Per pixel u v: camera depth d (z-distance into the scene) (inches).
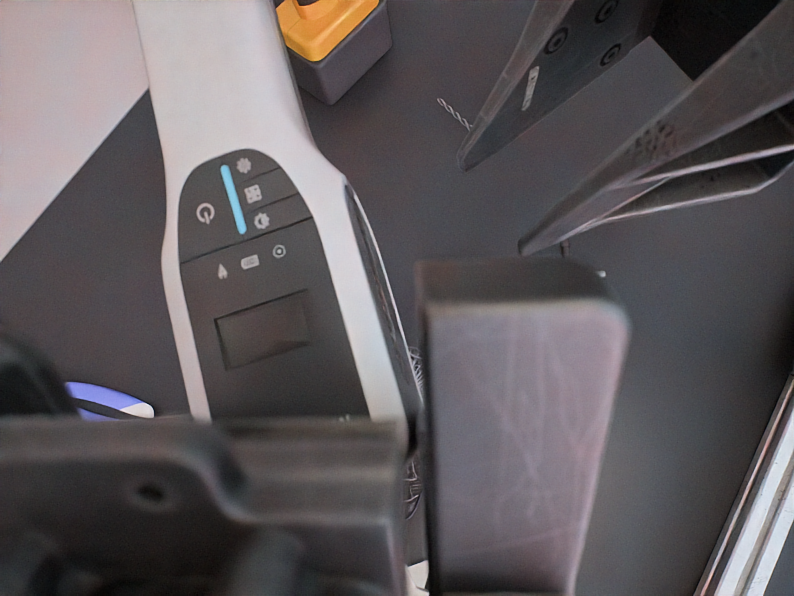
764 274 18.83
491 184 20.98
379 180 21.54
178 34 6.22
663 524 16.71
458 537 2.60
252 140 5.86
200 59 6.11
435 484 2.39
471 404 2.09
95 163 23.19
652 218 19.89
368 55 22.58
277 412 5.57
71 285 21.44
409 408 5.94
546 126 21.55
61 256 21.90
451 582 2.84
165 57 6.21
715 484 16.92
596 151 20.98
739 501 16.38
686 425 17.54
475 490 2.39
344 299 5.60
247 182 5.87
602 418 2.11
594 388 2.02
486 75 22.60
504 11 23.56
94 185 22.84
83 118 22.18
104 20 20.87
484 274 2.03
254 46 6.13
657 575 16.30
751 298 18.61
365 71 23.15
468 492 2.40
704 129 4.45
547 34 5.34
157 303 20.81
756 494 15.73
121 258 21.59
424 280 2.02
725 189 6.04
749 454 17.09
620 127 21.20
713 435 17.37
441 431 2.19
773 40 3.89
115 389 19.89
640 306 18.91
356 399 5.43
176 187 6.00
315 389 5.52
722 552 15.90
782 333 18.15
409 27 23.80
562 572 2.74
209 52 6.10
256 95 5.95
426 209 20.92
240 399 5.66
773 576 16.00
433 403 2.10
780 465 15.83
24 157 20.81
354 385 5.45
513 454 2.25
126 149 23.26
